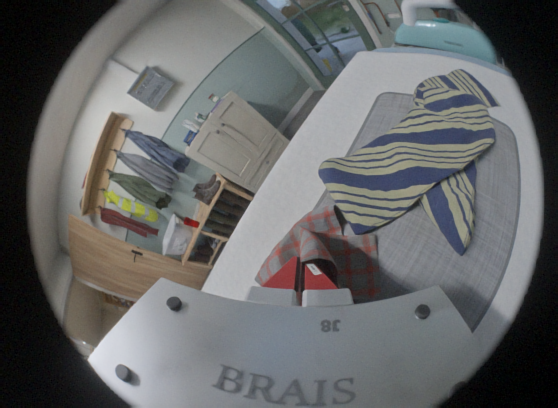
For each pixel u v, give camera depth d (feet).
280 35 3.865
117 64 1.605
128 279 3.713
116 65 1.599
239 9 2.763
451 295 0.188
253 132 4.620
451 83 0.302
